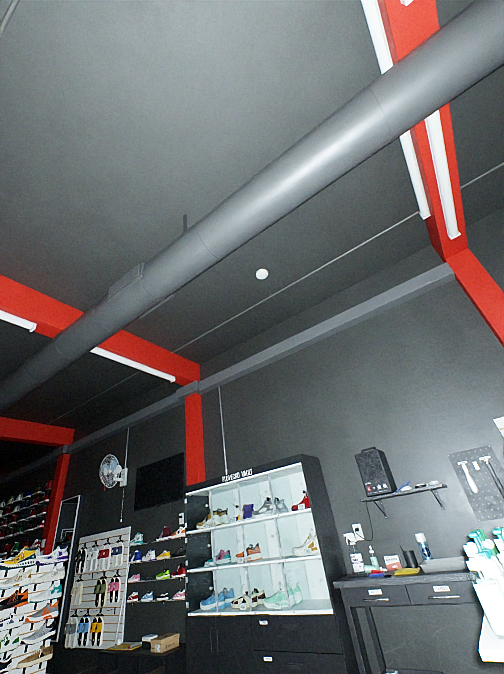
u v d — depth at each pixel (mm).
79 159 2085
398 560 2278
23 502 6261
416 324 2961
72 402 5146
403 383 2827
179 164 2197
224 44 1698
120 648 3203
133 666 3145
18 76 1697
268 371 3811
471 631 1997
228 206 1893
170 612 3340
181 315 3612
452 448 2426
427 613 2152
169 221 2566
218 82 1835
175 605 3336
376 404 2897
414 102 1454
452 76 1385
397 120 1508
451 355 2681
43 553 4960
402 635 2184
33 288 2978
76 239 2593
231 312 3687
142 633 3446
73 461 5719
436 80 1397
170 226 2606
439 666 2022
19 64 1658
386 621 2264
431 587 1878
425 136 1941
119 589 3832
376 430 2810
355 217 2775
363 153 1626
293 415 3372
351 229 2882
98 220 2475
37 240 2553
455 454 2385
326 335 3450
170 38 1650
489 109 2157
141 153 2105
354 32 1726
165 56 1708
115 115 1905
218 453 3783
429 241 3138
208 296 3399
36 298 2973
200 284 3227
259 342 4087
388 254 3218
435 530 2297
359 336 3266
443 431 2504
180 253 2083
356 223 2832
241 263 3058
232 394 4017
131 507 4329
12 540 5940
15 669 2762
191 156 2163
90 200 2331
